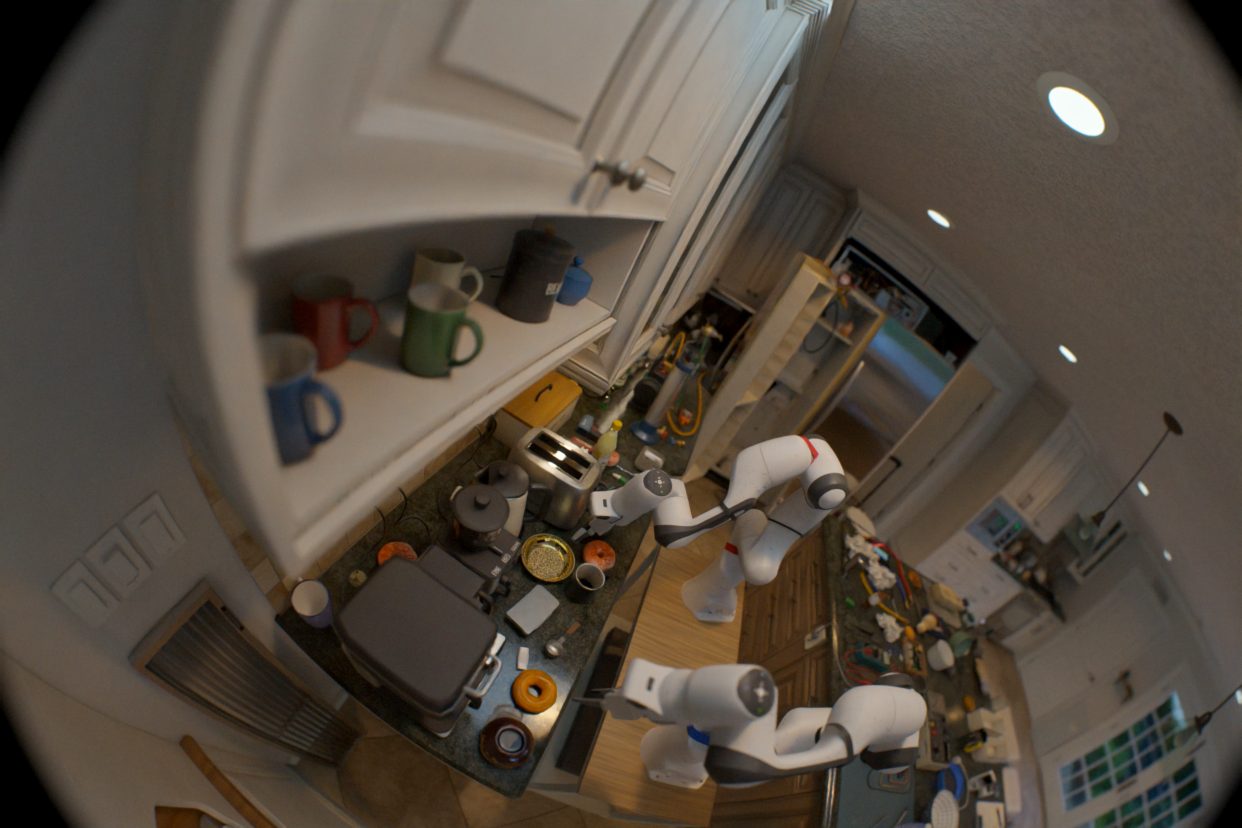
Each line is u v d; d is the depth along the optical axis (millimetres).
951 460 3081
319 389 251
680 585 1305
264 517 183
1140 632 1457
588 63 227
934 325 2400
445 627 477
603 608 994
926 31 342
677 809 699
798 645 1452
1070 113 231
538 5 143
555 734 1239
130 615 179
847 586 1495
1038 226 667
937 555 2929
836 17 455
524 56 173
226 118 57
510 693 717
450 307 458
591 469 1107
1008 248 986
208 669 319
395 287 536
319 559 663
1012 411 2654
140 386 184
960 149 675
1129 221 286
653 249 788
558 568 1029
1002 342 2432
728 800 1085
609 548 1114
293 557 227
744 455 901
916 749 457
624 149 395
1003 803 701
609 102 296
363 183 148
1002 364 2534
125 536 181
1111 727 1165
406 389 414
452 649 458
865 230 1974
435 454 418
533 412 1257
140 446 199
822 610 1470
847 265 2223
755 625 1920
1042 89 243
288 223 119
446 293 446
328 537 269
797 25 460
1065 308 920
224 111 54
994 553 2709
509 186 268
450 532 756
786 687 1333
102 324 113
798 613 1622
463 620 498
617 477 1396
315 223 134
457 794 974
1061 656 2445
